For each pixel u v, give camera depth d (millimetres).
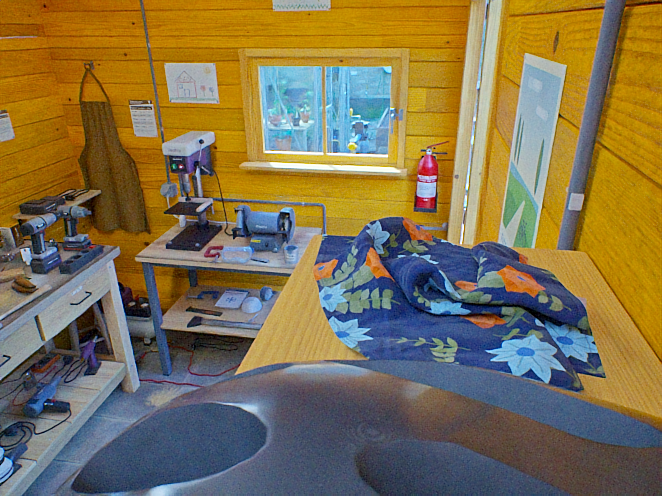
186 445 118
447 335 340
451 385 137
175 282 3282
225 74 2648
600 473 99
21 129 2615
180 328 2756
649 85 379
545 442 103
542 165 692
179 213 2600
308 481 84
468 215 2475
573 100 571
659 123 358
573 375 298
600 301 400
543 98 713
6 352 1868
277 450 90
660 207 348
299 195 2861
